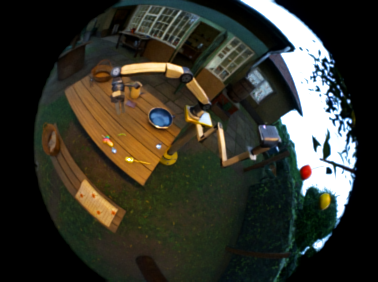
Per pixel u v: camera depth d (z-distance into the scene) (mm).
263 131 302
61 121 572
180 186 1553
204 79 2701
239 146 3120
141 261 551
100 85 656
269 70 3341
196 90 545
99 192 583
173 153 1512
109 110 673
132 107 818
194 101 2751
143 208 1093
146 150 767
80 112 467
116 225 538
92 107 562
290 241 629
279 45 1004
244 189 2255
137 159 696
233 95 2802
